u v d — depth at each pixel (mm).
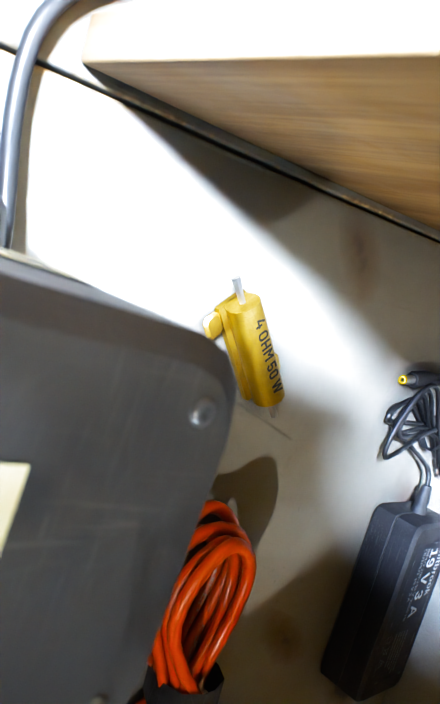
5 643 77
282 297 288
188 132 238
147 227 229
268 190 262
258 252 269
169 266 240
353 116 167
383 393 370
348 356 336
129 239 225
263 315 259
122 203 219
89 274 219
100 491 80
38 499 74
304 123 189
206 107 206
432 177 215
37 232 202
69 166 203
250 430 301
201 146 234
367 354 347
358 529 397
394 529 389
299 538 356
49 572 78
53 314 70
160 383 81
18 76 180
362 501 390
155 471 85
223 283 261
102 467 79
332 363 328
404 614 400
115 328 76
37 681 82
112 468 80
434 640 484
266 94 169
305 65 137
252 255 267
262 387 275
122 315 78
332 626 412
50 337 69
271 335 290
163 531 89
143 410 80
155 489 86
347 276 314
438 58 113
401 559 384
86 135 204
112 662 90
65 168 202
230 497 305
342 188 292
